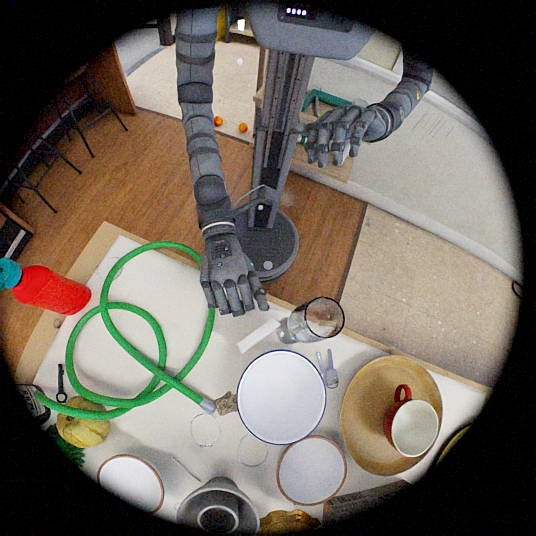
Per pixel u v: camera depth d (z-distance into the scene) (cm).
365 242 157.0
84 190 155.0
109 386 42.5
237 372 45.5
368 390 45.3
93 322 46.3
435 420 37.8
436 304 145.5
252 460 40.2
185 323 47.9
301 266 147.4
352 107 29.8
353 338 49.4
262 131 70.6
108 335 45.7
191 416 42.1
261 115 68.5
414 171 131.0
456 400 45.8
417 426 40.9
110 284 47.7
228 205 40.2
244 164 171.9
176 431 40.9
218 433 41.4
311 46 34.4
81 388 37.1
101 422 35.2
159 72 207.6
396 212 163.9
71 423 32.9
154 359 45.0
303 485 37.5
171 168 166.0
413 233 163.0
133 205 153.4
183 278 51.1
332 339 49.0
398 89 42.9
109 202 153.0
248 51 230.6
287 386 45.1
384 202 161.0
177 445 40.1
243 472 39.3
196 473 38.6
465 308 146.2
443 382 47.2
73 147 168.3
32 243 138.7
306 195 166.4
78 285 44.1
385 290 146.1
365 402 44.5
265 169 86.4
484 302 148.9
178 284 50.5
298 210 161.5
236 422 42.3
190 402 42.9
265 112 64.7
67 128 172.0
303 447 40.8
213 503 30.0
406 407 42.8
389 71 90.4
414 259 155.7
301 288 142.4
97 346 44.8
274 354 42.5
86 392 36.6
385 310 141.6
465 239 153.9
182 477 38.1
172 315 48.2
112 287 49.2
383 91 100.9
